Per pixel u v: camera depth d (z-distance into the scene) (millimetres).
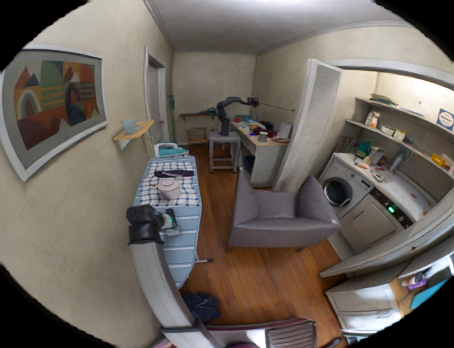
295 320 384
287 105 1779
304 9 309
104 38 232
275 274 956
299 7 294
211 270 992
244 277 936
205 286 830
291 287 805
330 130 1481
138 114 991
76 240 270
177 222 606
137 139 1012
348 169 1297
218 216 1601
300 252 1167
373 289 293
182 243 509
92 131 439
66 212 279
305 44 988
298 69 1325
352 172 1249
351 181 1269
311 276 890
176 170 971
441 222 171
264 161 1784
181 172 950
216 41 1432
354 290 416
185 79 2333
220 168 2342
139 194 744
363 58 536
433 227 204
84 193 399
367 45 401
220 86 2581
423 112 615
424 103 549
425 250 244
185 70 2190
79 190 373
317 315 432
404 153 962
